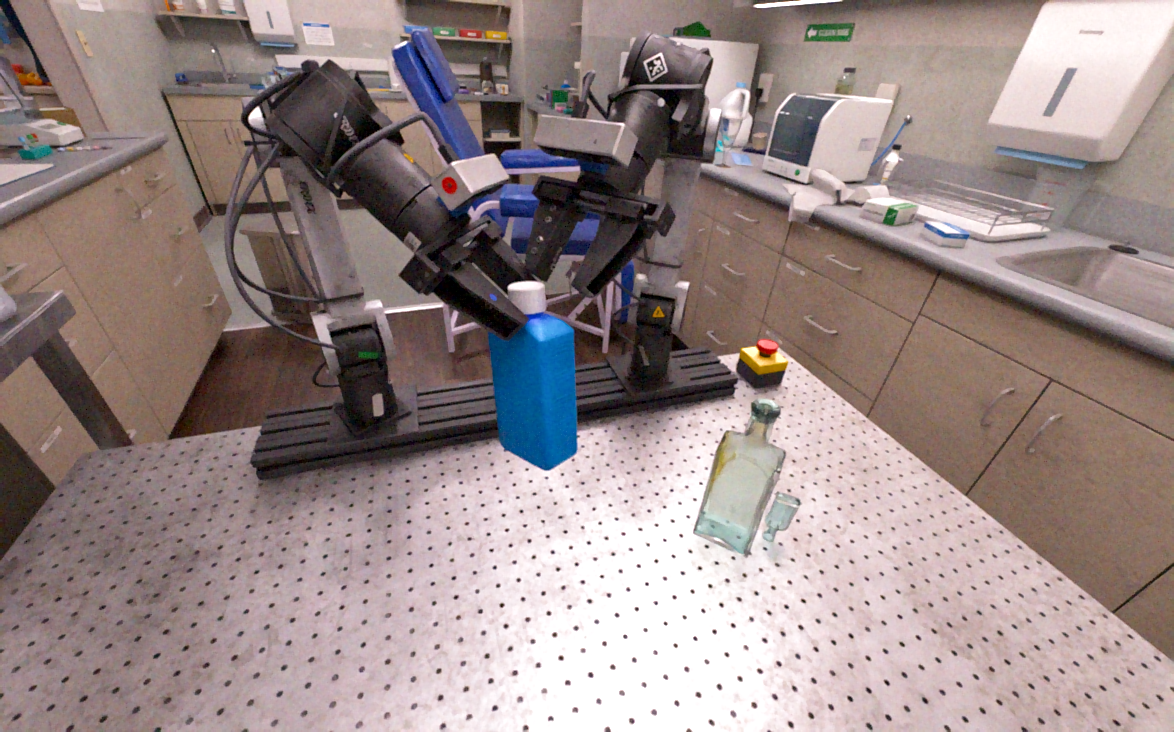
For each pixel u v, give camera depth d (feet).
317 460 2.299
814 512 2.252
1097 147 3.836
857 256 4.291
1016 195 4.646
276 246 7.291
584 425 2.695
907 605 1.883
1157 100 3.747
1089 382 2.922
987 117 4.821
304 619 1.722
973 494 3.676
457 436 2.489
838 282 4.527
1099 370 2.870
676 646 1.726
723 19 8.170
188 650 1.617
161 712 1.466
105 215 4.698
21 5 7.351
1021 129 4.244
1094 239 4.071
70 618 1.684
